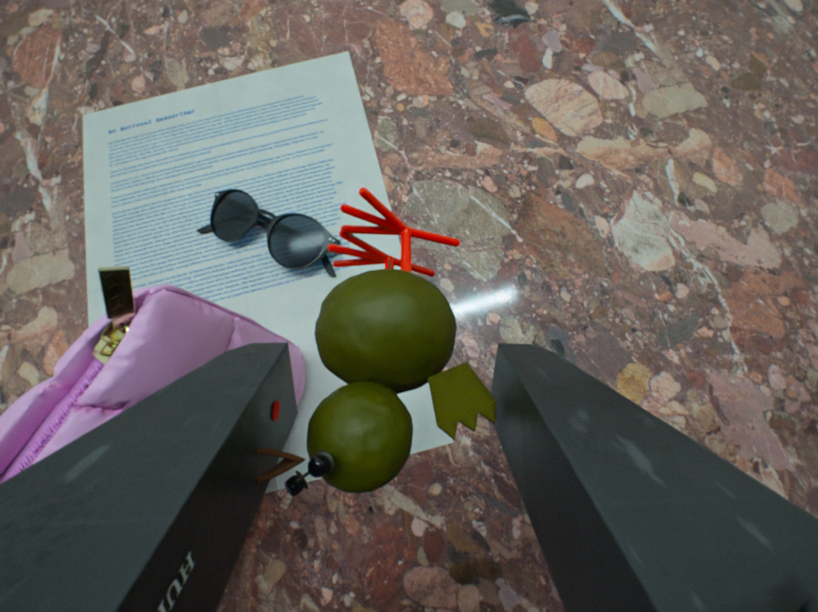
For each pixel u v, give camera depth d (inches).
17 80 14.18
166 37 14.52
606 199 12.48
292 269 12.05
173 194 12.78
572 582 2.16
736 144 12.94
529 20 14.41
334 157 13.02
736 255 11.94
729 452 10.51
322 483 10.50
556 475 2.41
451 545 10.07
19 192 12.94
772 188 12.50
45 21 14.90
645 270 11.86
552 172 12.76
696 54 13.91
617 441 2.43
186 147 13.24
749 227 12.17
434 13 14.56
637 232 12.18
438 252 12.12
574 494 2.16
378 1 14.76
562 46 14.07
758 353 11.17
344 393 3.43
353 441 3.12
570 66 13.84
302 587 9.88
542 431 2.65
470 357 11.29
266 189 12.76
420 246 12.18
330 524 10.24
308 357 11.35
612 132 13.11
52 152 13.32
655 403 10.88
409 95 13.62
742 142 12.95
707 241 12.07
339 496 10.41
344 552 10.07
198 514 1.98
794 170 12.66
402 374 3.69
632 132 13.10
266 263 12.11
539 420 2.71
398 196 12.63
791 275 11.75
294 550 10.10
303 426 10.87
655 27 14.25
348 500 10.39
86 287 12.03
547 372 3.29
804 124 13.11
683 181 12.61
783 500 2.00
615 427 2.57
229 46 14.34
